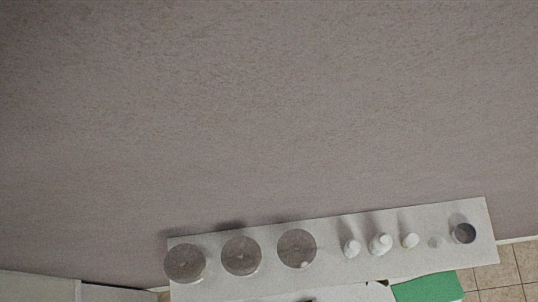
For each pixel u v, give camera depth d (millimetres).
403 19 397
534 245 2614
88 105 466
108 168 644
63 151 567
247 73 448
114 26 354
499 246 2608
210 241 1167
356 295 1613
